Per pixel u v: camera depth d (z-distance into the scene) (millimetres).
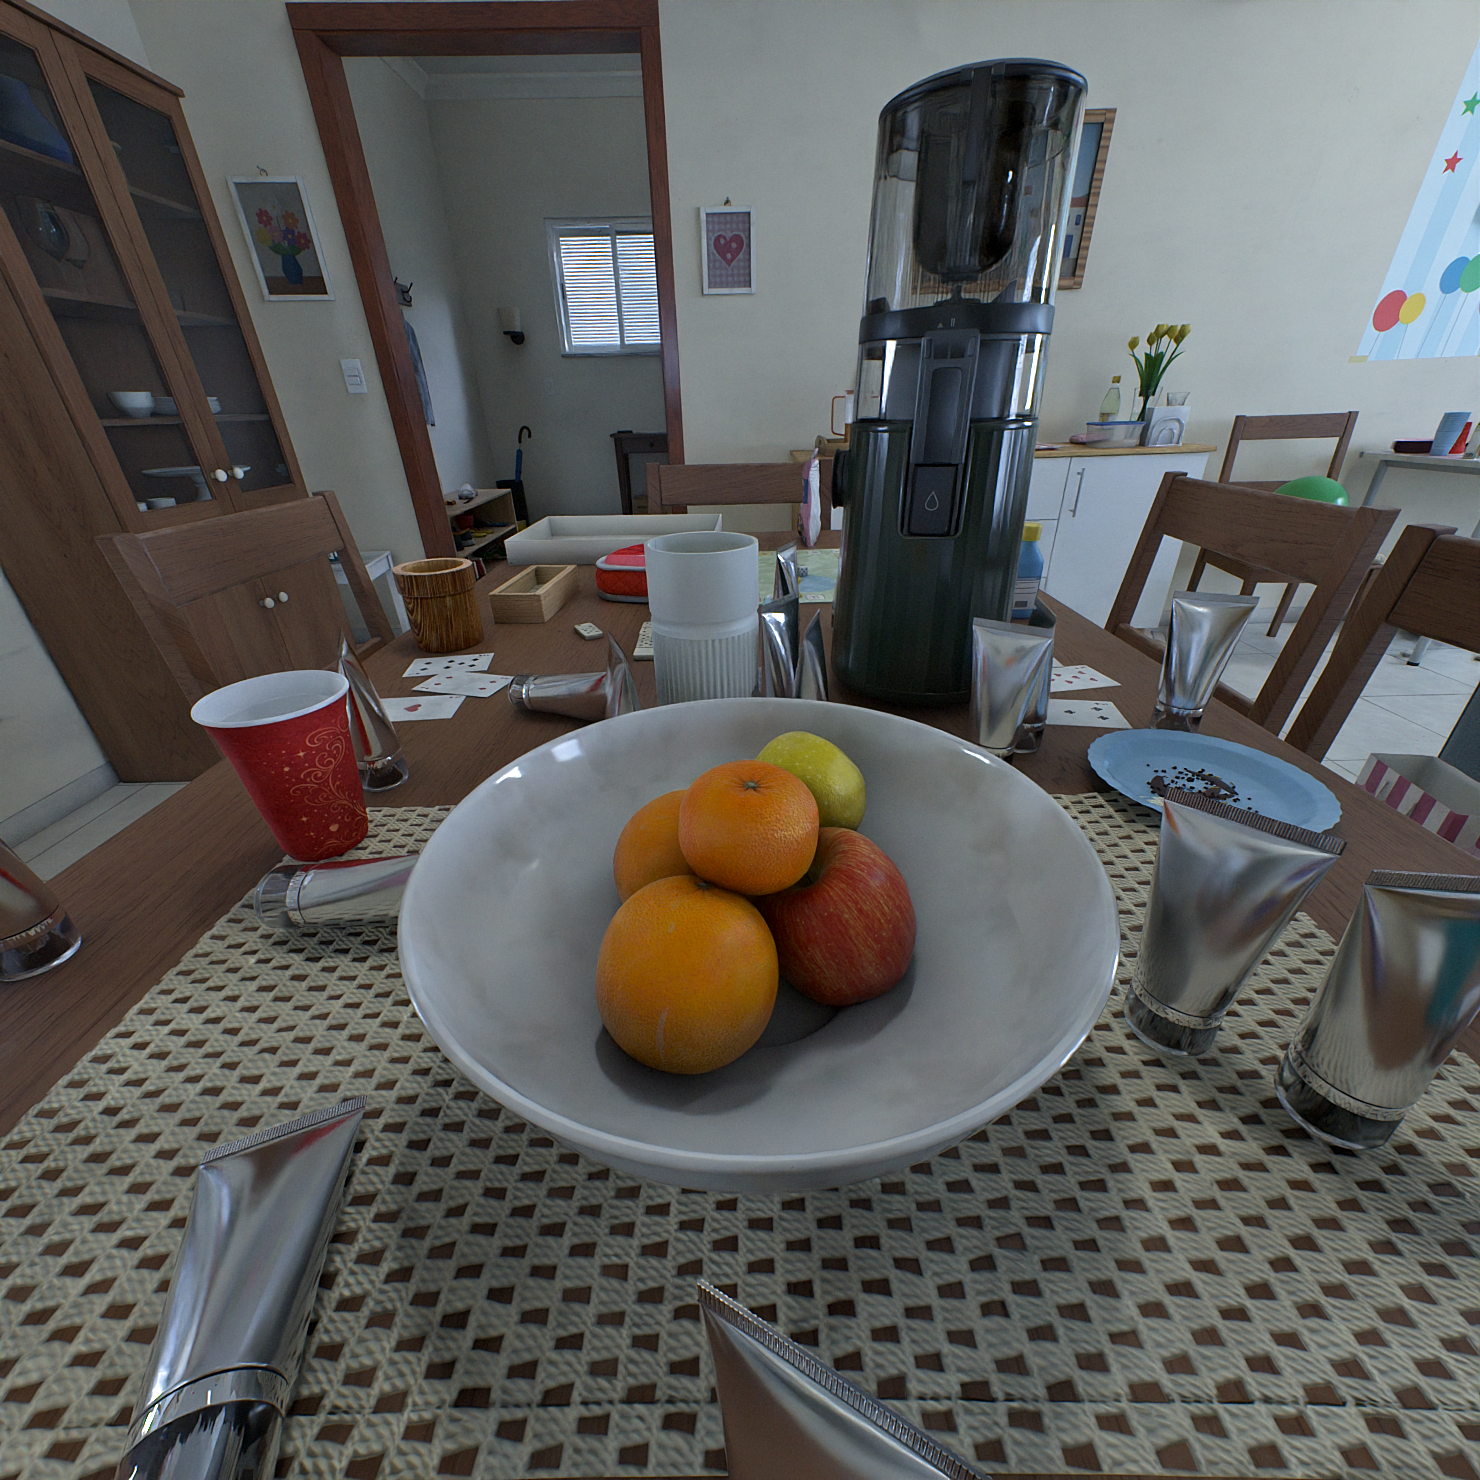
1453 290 2554
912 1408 195
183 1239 223
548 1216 242
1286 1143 260
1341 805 467
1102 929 238
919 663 584
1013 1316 214
